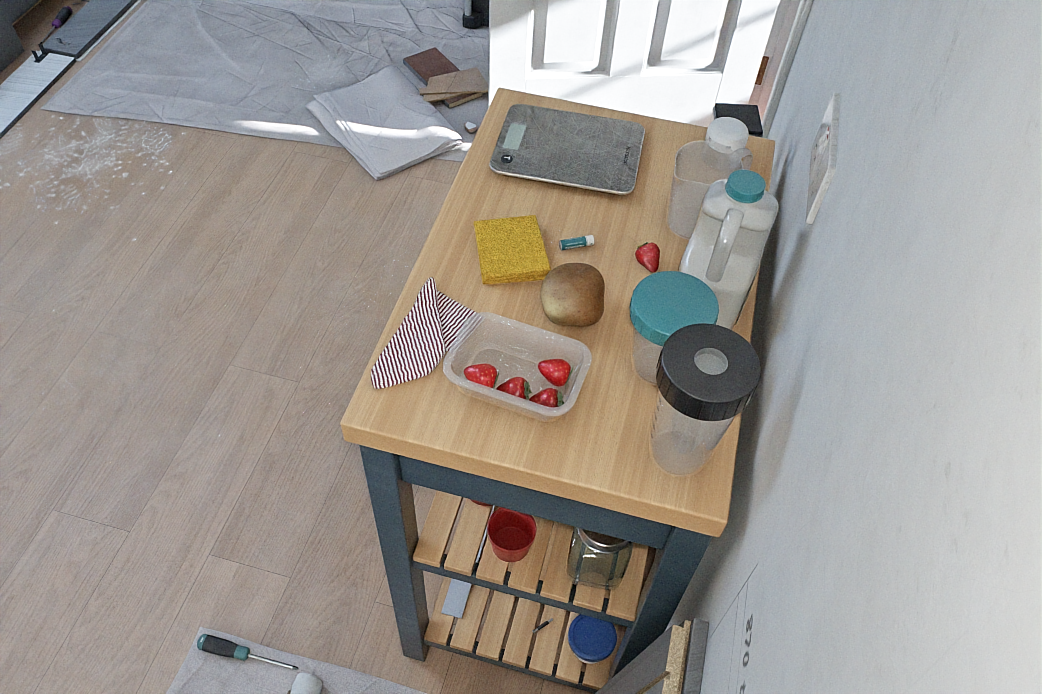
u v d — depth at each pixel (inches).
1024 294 15.78
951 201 21.01
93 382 82.66
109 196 98.56
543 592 50.91
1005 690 13.21
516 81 99.10
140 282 90.68
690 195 50.12
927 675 16.09
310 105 108.51
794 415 33.45
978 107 20.66
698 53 98.49
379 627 68.97
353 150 102.85
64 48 114.29
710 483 38.40
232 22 120.62
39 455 77.59
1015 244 16.69
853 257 29.83
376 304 89.86
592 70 99.39
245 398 82.09
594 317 42.28
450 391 41.02
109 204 97.75
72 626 68.23
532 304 44.56
